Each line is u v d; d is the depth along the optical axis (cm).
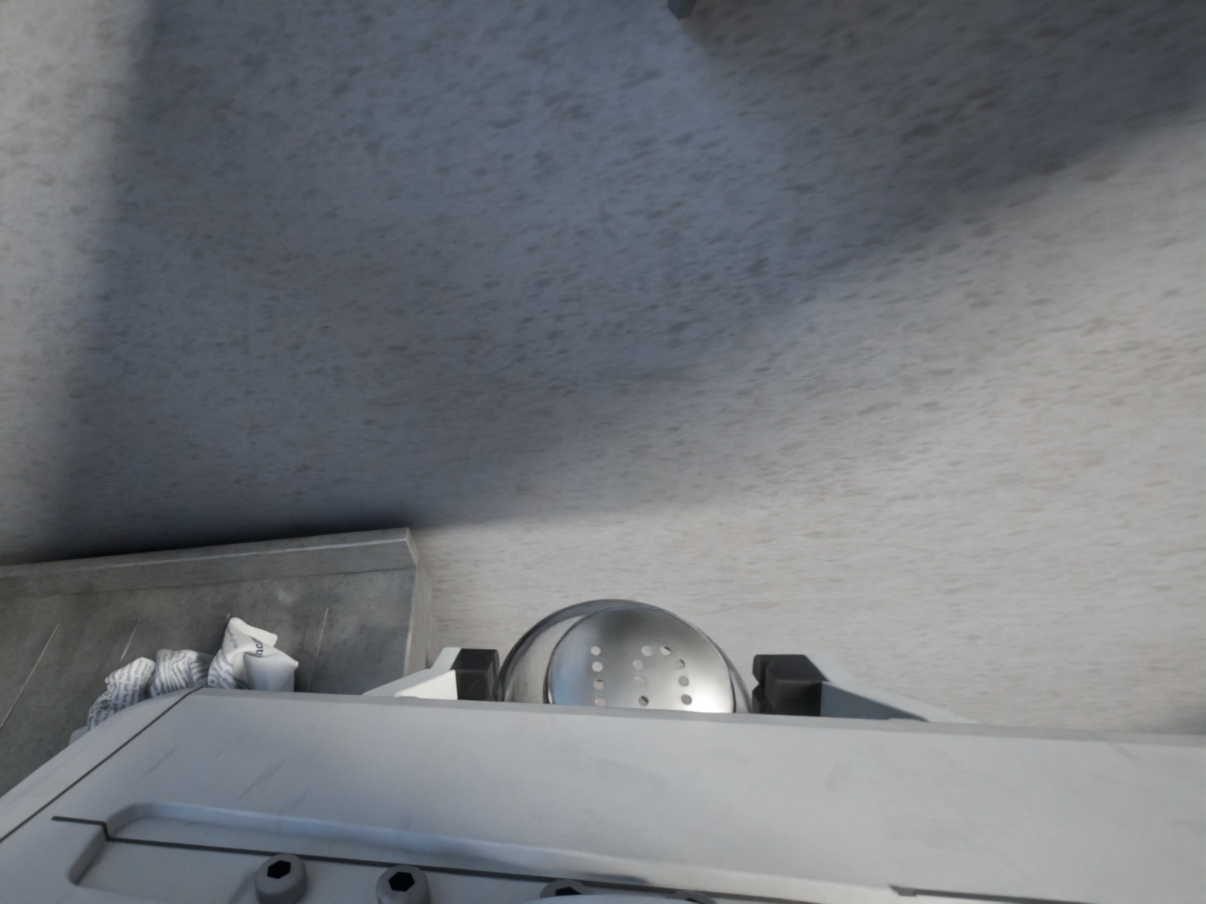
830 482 32.7
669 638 12.8
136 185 24.3
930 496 32.7
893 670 47.2
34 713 39.7
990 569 36.8
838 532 35.7
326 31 19.8
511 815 7.4
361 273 26.2
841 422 29.6
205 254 26.3
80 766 9.6
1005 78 18.8
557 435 32.1
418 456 34.5
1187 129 19.3
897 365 26.9
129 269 27.2
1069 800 6.6
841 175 21.4
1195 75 18.3
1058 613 39.4
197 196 24.4
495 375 29.6
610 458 33.0
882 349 26.3
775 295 25.0
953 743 7.8
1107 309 24.0
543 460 33.7
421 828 7.3
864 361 26.9
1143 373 25.9
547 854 6.8
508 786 8.0
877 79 19.2
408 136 21.9
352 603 38.3
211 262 26.5
